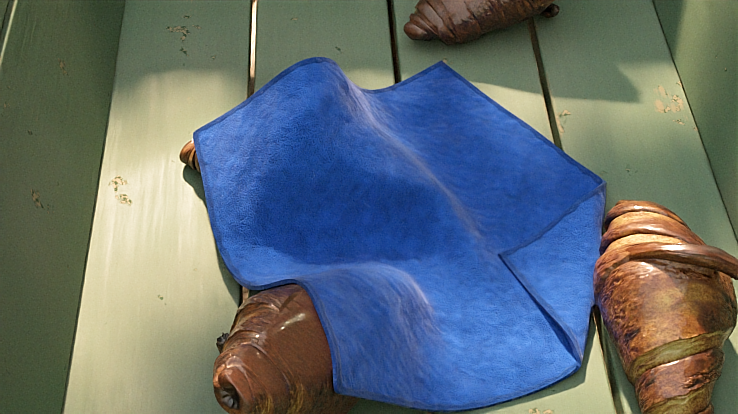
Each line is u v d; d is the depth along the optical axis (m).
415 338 0.606
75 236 0.650
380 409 0.595
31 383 0.563
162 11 0.817
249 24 0.811
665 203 0.699
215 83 0.766
